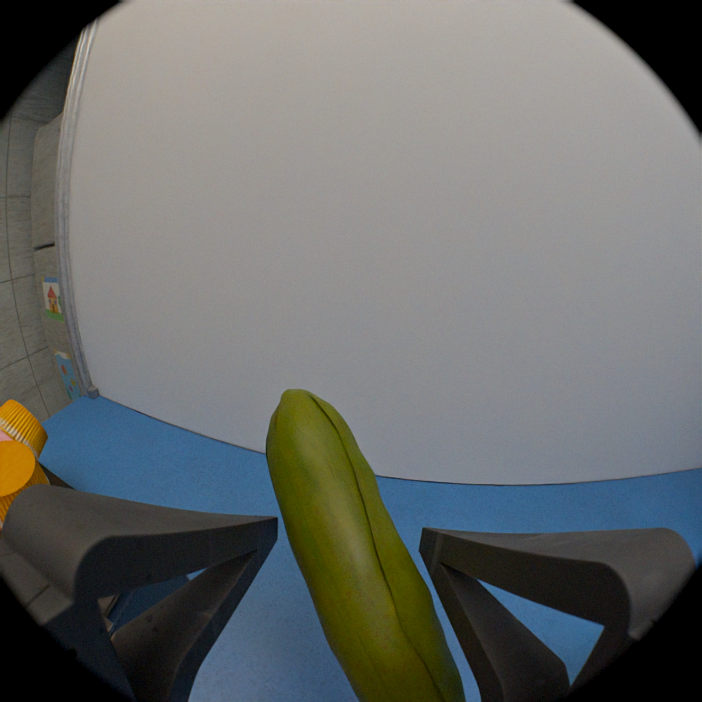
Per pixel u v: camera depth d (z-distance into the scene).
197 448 0.317
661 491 0.215
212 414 0.324
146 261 0.265
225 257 0.249
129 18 0.132
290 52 0.163
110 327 0.311
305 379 0.281
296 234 0.232
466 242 0.211
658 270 0.168
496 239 0.204
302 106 0.186
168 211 0.240
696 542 0.118
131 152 0.217
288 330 0.265
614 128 0.131
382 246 0.224
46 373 0.703
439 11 0.123
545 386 0.241
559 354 0.227
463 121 0.171
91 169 0.229
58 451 0.233
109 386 0.357
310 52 0.161
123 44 0.151
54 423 0.275
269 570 0.187
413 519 0.253
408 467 0.302
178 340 0.294
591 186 0.163
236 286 0.258
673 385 0.202
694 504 0.167
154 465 0.272
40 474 0.103
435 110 0.172
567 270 0.198
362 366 0.266
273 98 0.185
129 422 0.331
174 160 0.218
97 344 0.330
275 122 0.195
